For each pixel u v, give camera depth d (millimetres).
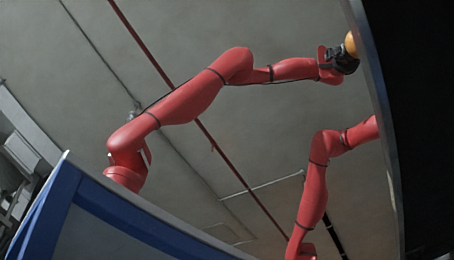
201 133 3771
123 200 361
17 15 2731
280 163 4073
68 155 331
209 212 4770
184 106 772
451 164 407
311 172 966
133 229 356
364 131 826
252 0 2763
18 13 2717
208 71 849
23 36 2904
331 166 4113
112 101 3489
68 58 3120
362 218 4953
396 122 356
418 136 370
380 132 367
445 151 389
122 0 2742
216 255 423
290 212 4764
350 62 755
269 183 4298
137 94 3430
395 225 503
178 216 4865
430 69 306
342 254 5645
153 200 4620
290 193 4463
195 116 809
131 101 3489
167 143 3880
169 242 376
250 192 4088
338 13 2802
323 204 961
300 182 4312
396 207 424
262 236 5218
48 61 3131
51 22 2832
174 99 772
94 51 3081
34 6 2691
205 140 3839
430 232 544
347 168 4142
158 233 371
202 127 3419
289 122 3651
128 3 2765
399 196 405
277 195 4490
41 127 3756
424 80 315
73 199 324
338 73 822
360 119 3607
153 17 2868
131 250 451
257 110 3551
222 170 4165
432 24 271
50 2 2686
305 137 3792
